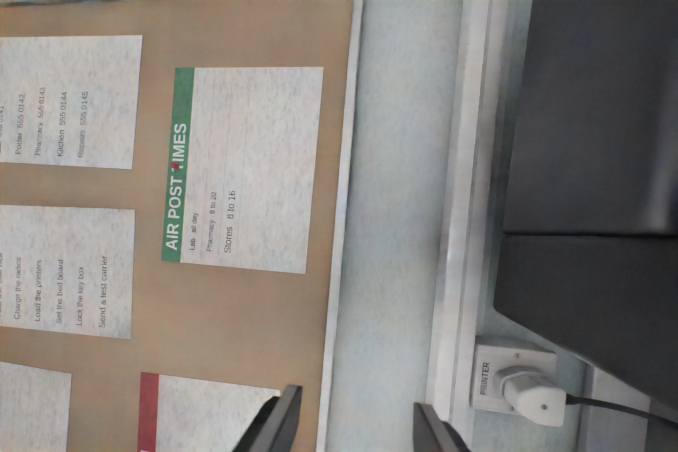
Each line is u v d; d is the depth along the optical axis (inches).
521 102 5.57
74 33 10.58
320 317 9.50
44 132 10.82
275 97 9.55
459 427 8.46
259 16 9.59
